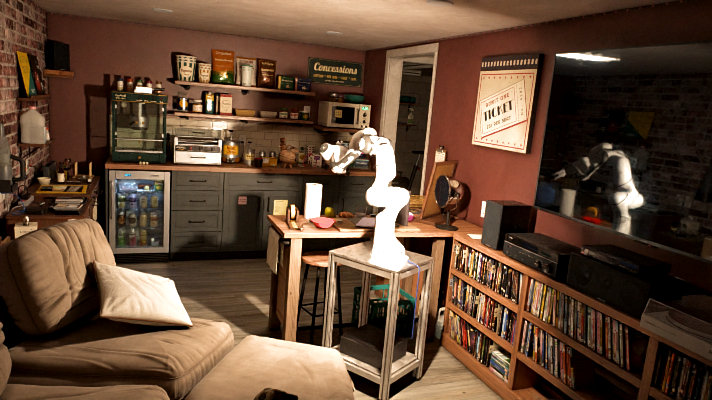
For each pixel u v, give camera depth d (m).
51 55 4.627
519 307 2.933
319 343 3.565
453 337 3.589
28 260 2.222
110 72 4.978
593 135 2.757
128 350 2.251
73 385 2.141
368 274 3.324
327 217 3.692
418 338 3.136
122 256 4.787
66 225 2.476
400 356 3.122
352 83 5.826
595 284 2.442
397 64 5.260
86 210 3.536
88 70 4.911
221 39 5.266
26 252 2.225
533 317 2.828
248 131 5.527
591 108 2.771
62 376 2.153
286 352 2.463
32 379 2.138
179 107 5.092
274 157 5.269
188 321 2.482
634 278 2.247
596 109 2.740
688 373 2.033
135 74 5.056
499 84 3.545
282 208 5.218
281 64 5.521
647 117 2.460
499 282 3.122
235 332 3.626
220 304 4.082
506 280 3.074
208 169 4.865
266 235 5.209
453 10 3.068
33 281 2.230
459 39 4.075
